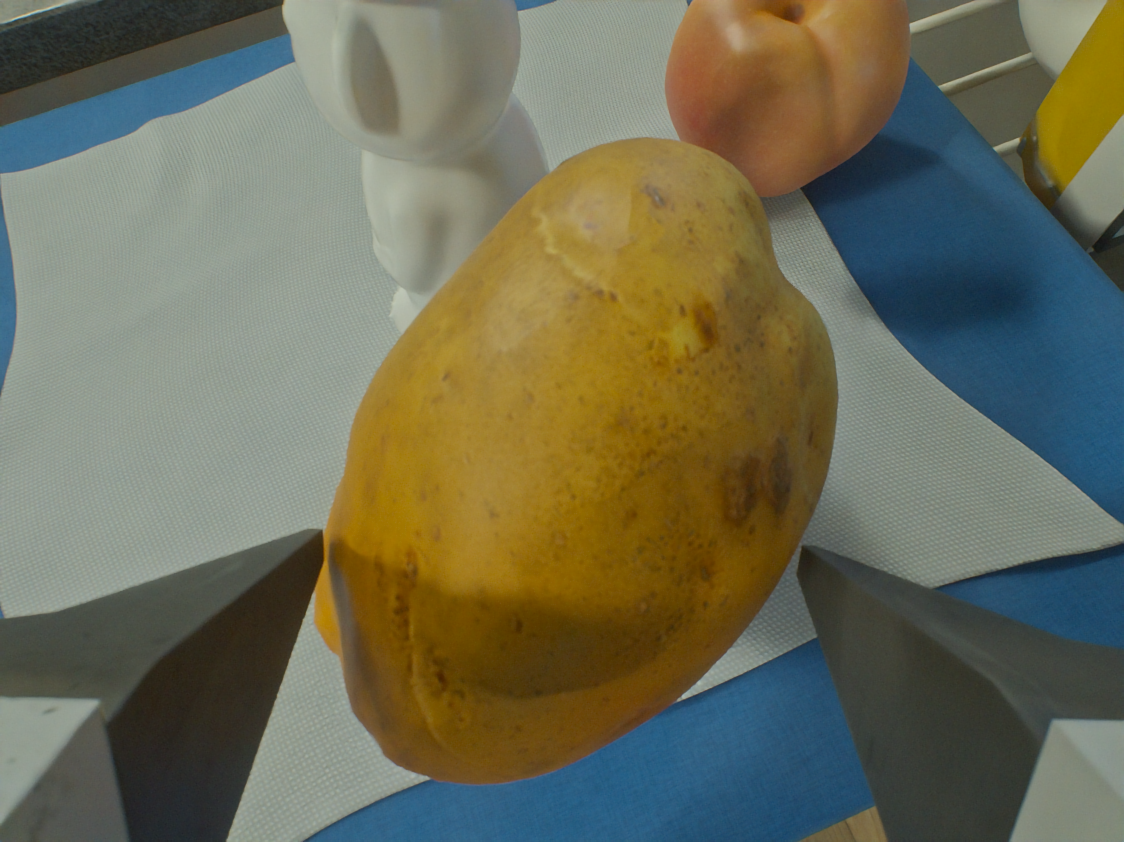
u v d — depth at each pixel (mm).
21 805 52
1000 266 258
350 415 251
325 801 200
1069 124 266
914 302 254
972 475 226
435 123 157
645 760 199
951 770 80
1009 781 71
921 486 224
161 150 310
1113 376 237
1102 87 249
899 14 221
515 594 96
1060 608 208
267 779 203
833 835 940
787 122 223
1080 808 62
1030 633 88
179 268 285
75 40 344
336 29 140
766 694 204
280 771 204
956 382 240
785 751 197
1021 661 79
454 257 195
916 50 850
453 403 101
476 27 151
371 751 204
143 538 238
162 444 252
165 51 546
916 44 841
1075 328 245
